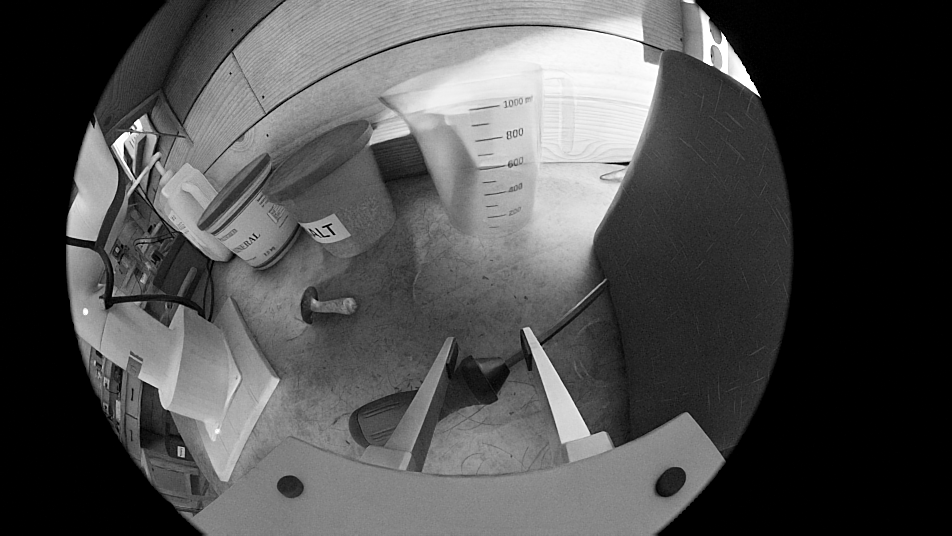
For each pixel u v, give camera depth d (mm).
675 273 66
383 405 113
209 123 242
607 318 131
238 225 218
